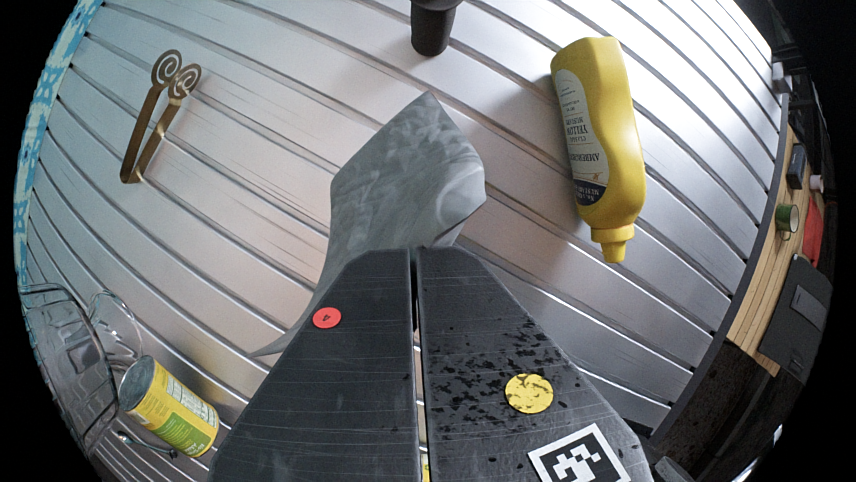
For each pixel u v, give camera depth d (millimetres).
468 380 61
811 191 782
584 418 52
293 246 347
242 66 331
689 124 351
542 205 352
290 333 132
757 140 365
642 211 356
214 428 318
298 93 336
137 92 327
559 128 347
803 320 664
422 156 212
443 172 161
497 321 72
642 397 375
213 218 343
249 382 357
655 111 348
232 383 357
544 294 359
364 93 339
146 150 314
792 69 297
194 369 354
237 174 341
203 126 335
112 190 335
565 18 338
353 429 52
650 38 342
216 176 339
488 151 346
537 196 351
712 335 383
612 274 360
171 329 350
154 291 350
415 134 241
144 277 346
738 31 343
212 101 345
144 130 325
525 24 337
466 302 77
